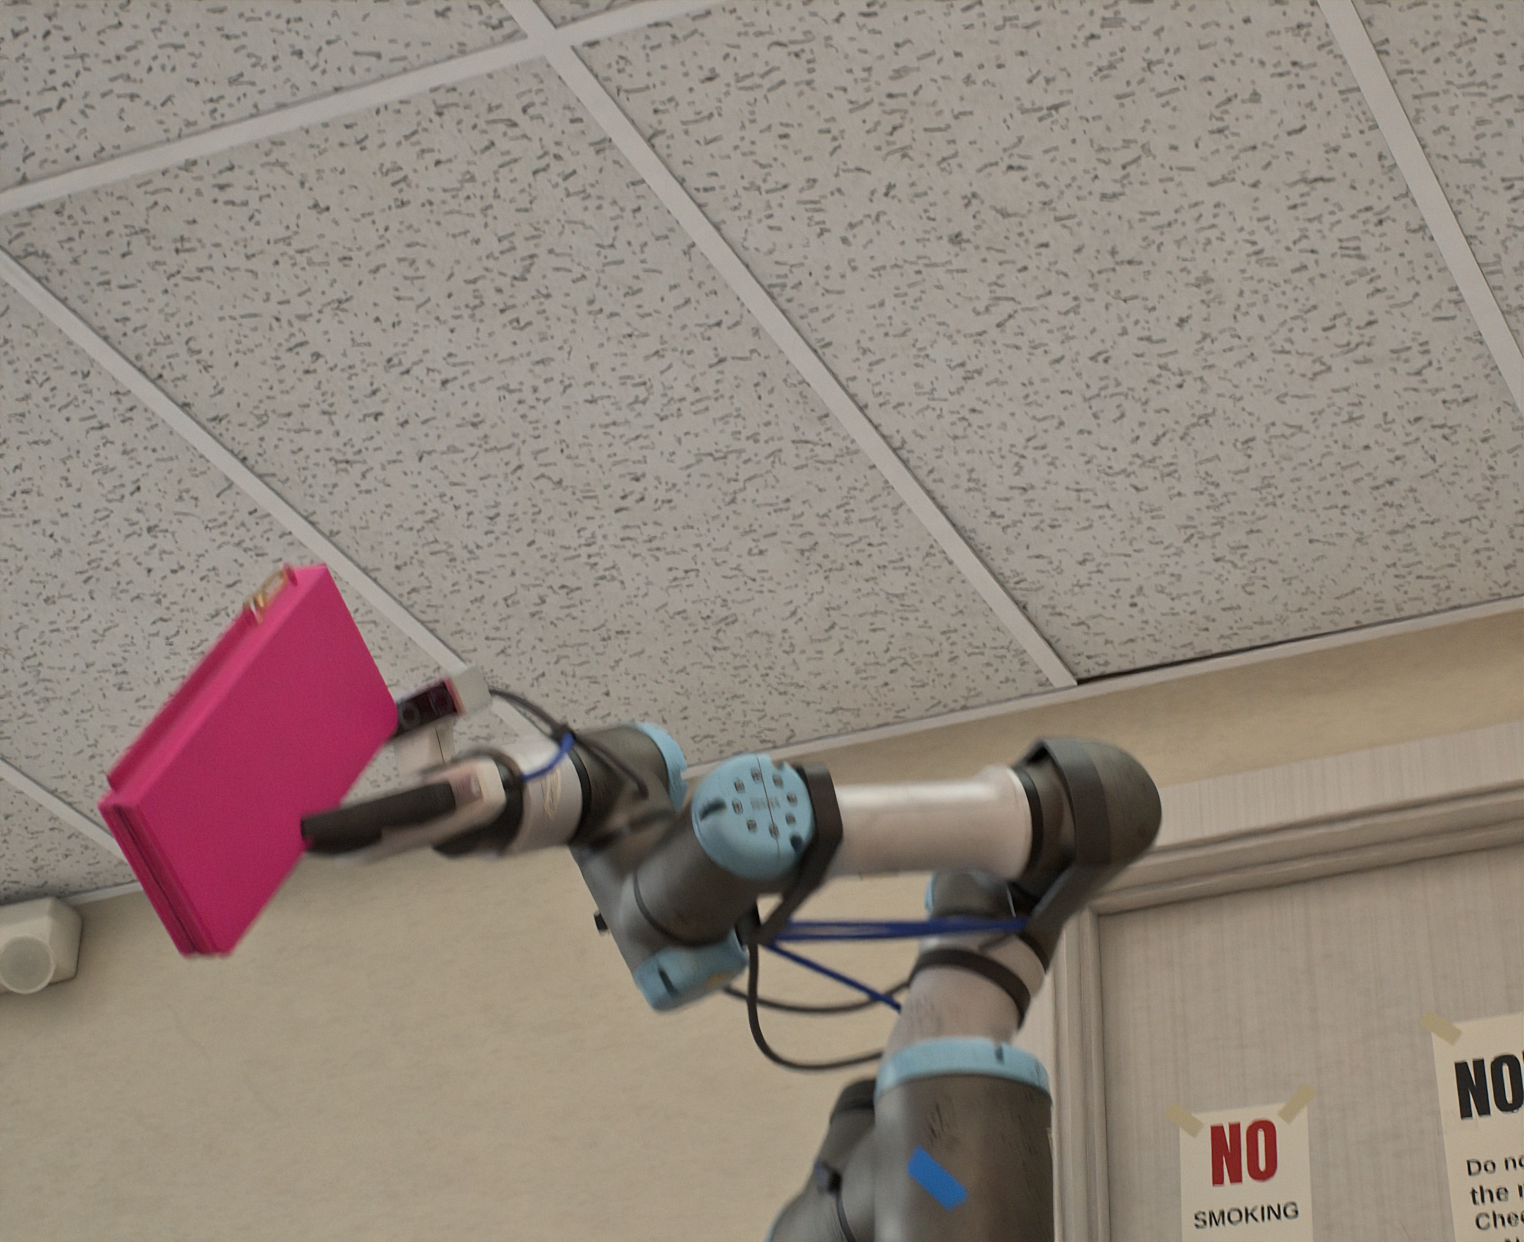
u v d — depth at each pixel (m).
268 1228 3.906
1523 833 3.515
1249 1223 3.468
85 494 3.424
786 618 3.621
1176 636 3.652
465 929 3.986
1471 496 3.385
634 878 1.811
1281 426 3.270
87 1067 4.139
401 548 3.509
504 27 2.786
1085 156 2.910
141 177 2.972
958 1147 1.650
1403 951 3.535
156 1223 3.980
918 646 3.671
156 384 3.253
